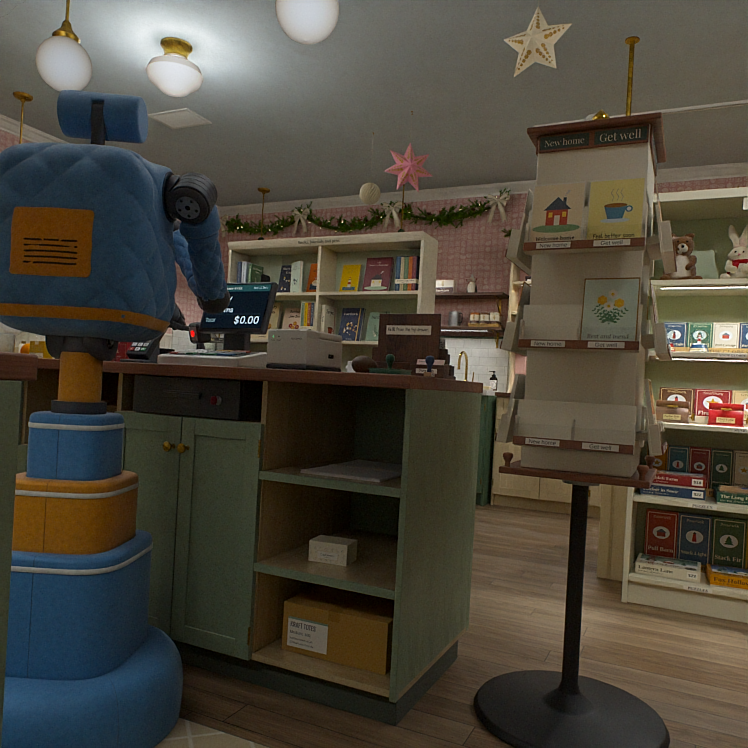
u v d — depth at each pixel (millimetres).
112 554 1546
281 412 1946
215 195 1688
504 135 4623
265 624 1926
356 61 3686
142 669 1571
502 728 1697
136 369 2036
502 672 2097
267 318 2138
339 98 4173
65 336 1610
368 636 1804
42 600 1488
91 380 1631
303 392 2051
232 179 5987
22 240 1487
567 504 5027
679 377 3131
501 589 2989
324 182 5925
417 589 1765
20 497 1531
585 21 3172
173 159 5524
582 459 1694
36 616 1488
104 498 1557
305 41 2191
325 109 4352
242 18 3312
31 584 1489
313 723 1718
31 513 1529
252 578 1860
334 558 1890
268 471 1863
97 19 3397
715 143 4558
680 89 3804
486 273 5769
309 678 1841
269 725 1695
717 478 2998
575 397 1705
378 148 5009
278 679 1884
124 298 1508
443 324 5929
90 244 1484
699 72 3598
